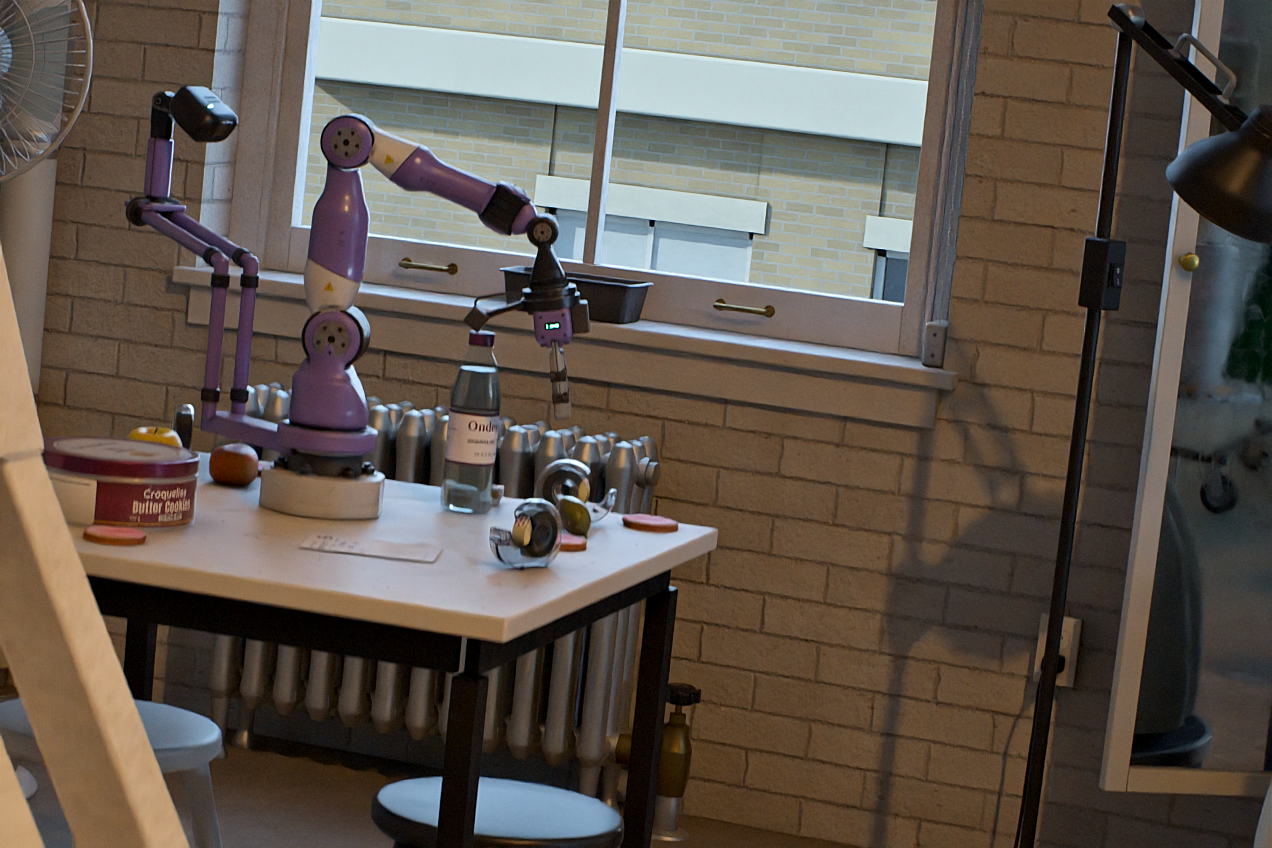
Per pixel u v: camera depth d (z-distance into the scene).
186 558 3.610
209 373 4.090
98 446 3.826
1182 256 5.118
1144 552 5.199
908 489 5.644
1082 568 5.552
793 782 5.782
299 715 6.109
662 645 4.177
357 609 3.501
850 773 5.742
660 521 4.146
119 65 6.082
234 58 6.084
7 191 6.058
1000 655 5.621
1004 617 5.611
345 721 5.815
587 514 4.019
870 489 5.668
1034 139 5.492
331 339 3.958
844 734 5.738
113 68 6.087
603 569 3.813
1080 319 5.502
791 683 5.761
